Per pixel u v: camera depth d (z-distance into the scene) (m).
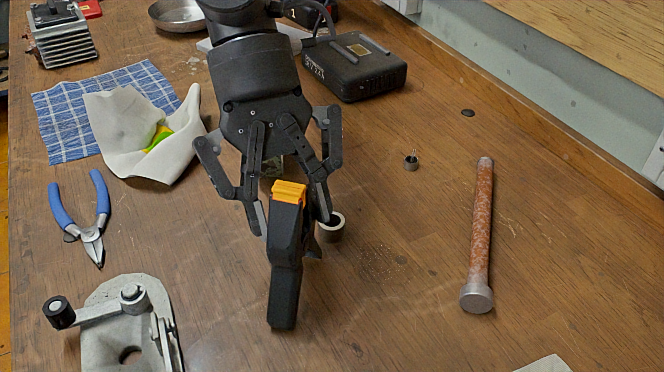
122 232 0.563
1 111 2.388
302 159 0.440
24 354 0.446
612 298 0.496
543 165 0.657
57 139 0.697
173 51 0.904
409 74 0.841
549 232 0.565
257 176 0.426
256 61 0.397
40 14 0.839
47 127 0.719
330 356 0.449
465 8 0.776
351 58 0.766
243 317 0.479
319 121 0.451
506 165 0.657
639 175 0.581
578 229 0.569
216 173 0.414
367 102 0.773
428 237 0.559
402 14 0.939
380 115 0.746
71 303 0.489
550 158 0.669
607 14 0.531
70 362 0.441
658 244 0.551
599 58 0.557
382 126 0.724
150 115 0.634
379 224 0.574
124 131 0.636
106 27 0.986
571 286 0.508
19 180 0.631
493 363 0.443
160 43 0.929
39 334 0.462
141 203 0.599
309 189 0.463
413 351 0.453
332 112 0.447
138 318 0.463
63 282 0.509
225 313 0.483
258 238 0.557
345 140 0.697
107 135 0.646
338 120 0.449
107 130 0.641
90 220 0.577
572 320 0.477
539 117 0.680
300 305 0.490
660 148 0.513
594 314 0.482
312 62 0.800
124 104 0.610
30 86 0.811
